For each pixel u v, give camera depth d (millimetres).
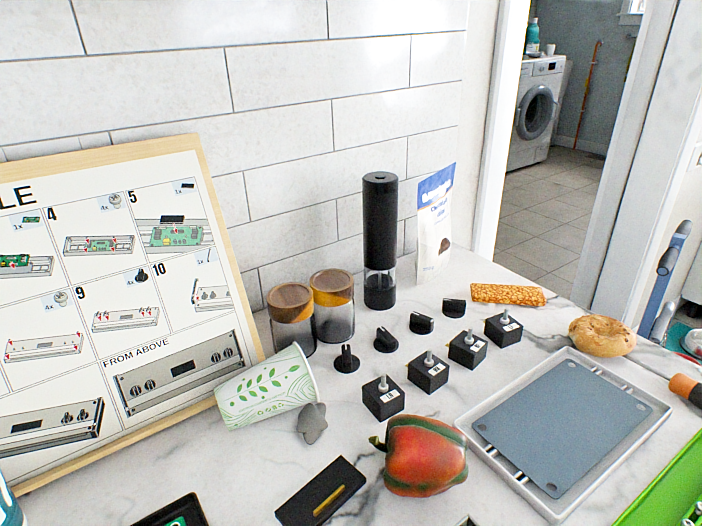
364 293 736
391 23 668
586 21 4269
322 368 618
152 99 526
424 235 751
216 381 561
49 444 472
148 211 513
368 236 672
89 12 461
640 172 1579
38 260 461
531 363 616
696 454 482
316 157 686
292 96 624
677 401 551
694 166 1550
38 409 466
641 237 1643
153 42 504
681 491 446
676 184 1531
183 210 533
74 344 481
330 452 500
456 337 622
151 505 451
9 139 465
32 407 464
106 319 496
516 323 646
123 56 493
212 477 477
